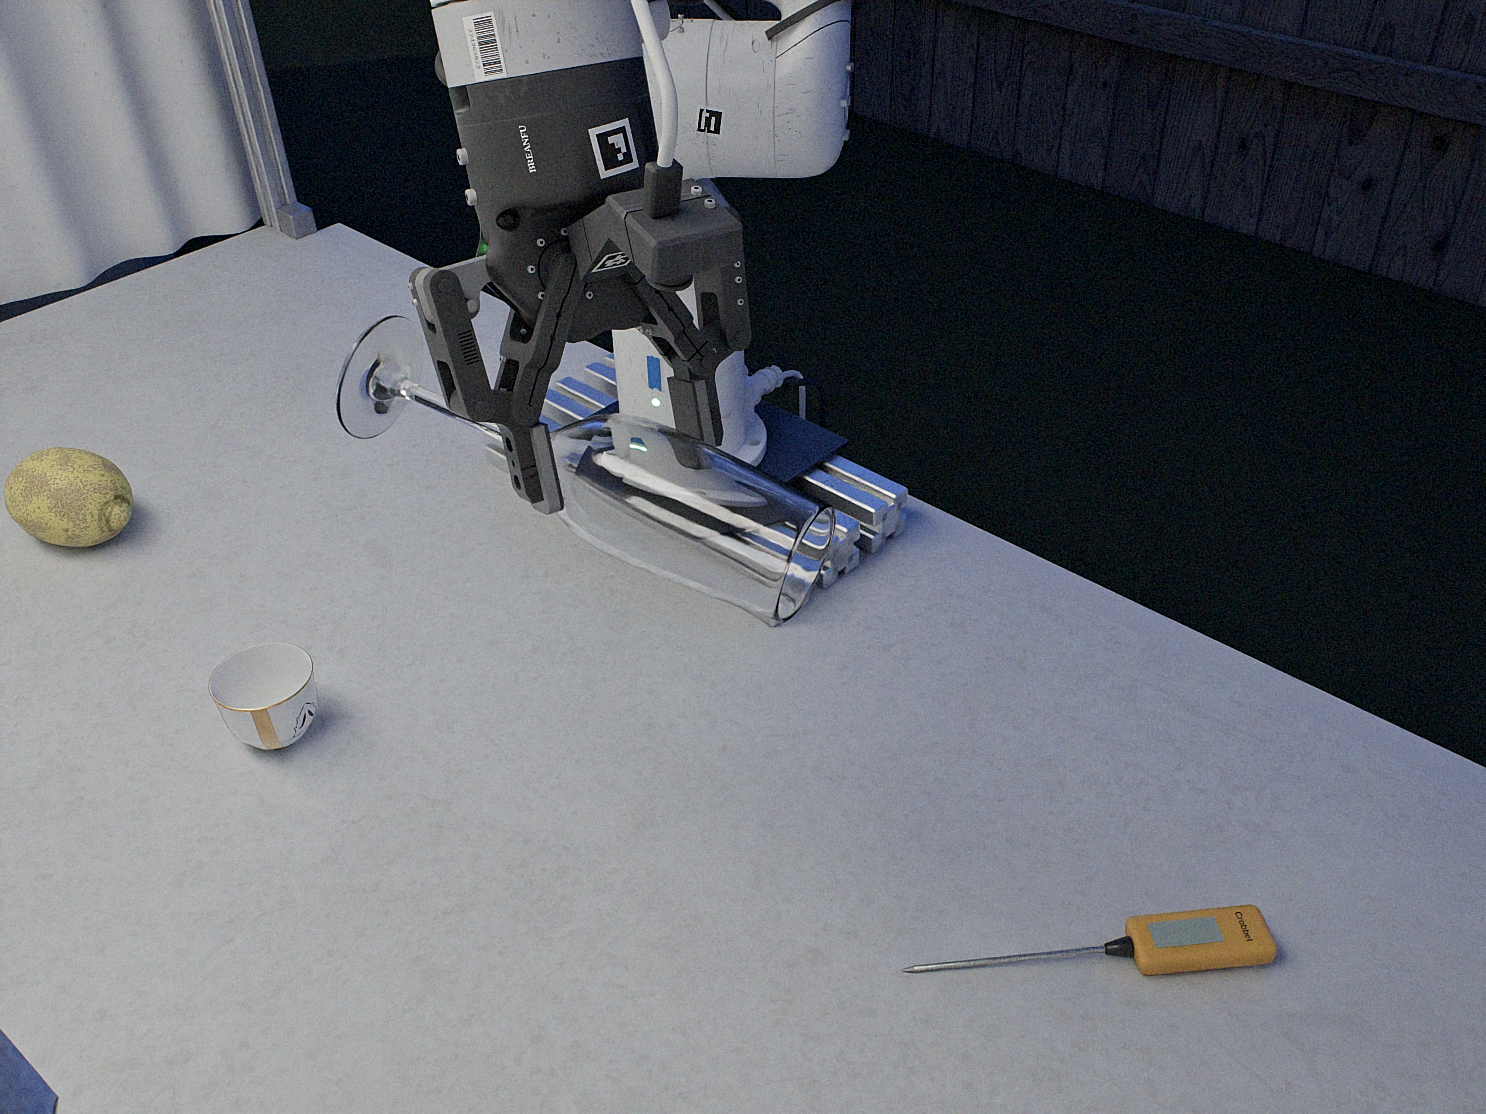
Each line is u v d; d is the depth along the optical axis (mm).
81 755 898
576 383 1165
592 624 985
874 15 4068
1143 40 3467
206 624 996
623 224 482
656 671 945
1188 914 757
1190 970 743
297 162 4095
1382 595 2440
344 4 5275
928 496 2708
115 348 1314
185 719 921
